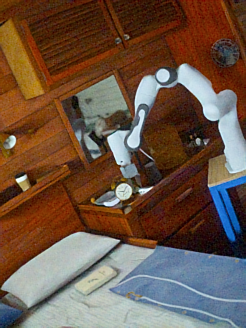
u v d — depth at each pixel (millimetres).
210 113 2328
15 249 2536
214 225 2803
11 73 2576
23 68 2459
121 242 2544
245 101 3022
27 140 2627
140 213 2494
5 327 2036
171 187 2630
